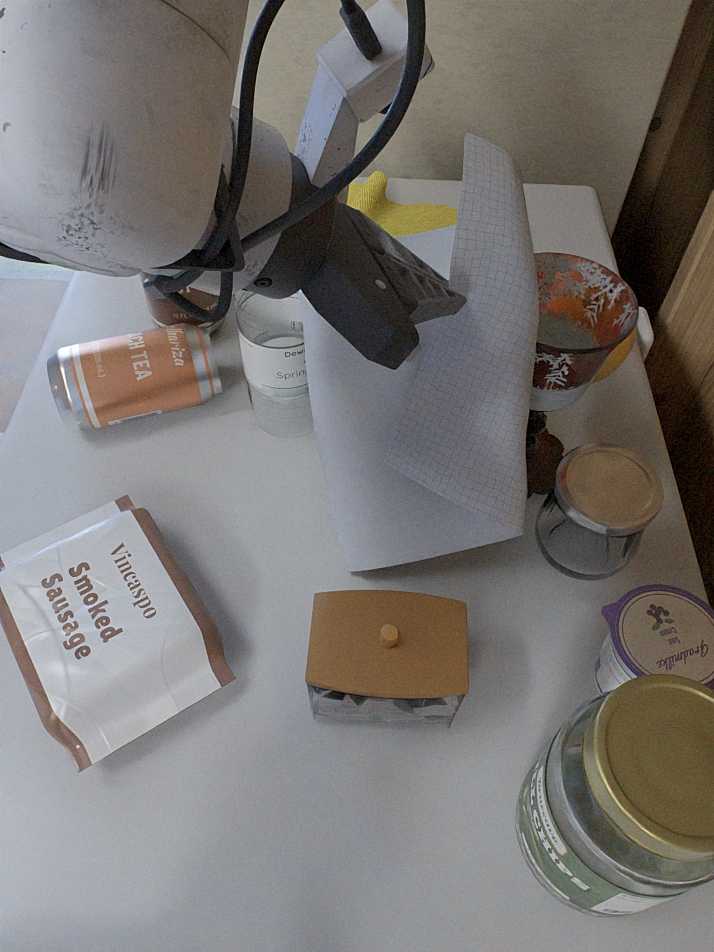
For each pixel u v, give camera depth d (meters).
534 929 0.394
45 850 0.413
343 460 0.491
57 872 0.406
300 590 0.512
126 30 0.173
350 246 0.349
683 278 0.924
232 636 0.491
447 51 0.769
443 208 0.782
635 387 0.635
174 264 0.271
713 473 1.013
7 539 0.532
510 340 0.417
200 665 0.454
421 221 0.766
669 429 1.137
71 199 0.175
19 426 0.596
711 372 1.032
